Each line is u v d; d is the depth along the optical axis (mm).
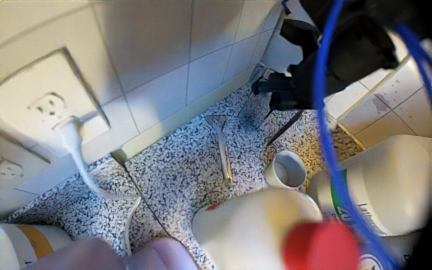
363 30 76
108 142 238
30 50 92
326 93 141
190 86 272
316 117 65
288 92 184
